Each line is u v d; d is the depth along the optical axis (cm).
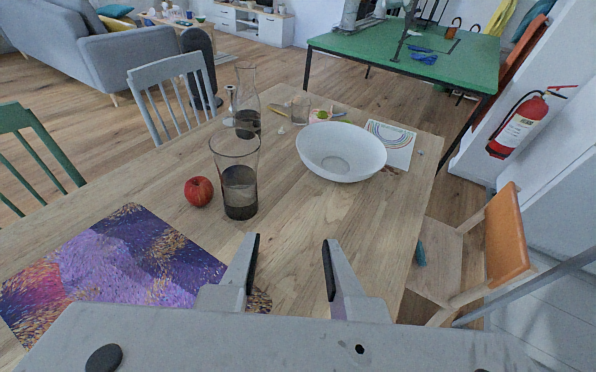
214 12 449.7
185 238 57.5
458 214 172.2
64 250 52.9
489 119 171.2
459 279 79.9
